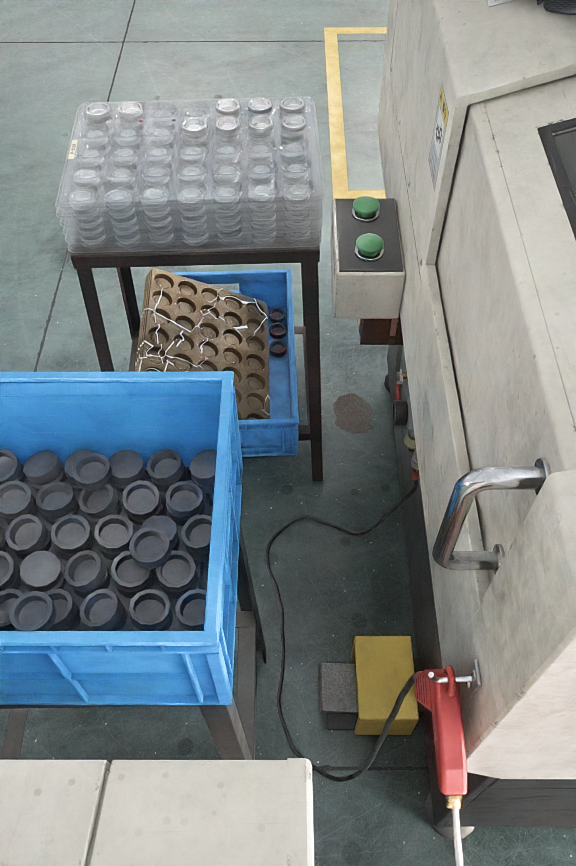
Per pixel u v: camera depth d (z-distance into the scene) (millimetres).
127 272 1582
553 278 558
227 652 687
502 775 737
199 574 775
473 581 642
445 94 757
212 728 833
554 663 455
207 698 720
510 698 533
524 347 547
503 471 498
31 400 769
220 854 322
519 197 620
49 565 751
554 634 444
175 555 756
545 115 670
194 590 735
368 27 2956
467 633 665
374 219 1078
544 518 461
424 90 878
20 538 782
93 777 350
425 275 873
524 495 548
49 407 779
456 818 619
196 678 670
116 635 584
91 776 350
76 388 753
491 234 638
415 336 944
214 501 656
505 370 596
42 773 352
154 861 320
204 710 780
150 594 735
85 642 581
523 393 550
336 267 1029
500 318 610
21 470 842
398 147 1093
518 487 499
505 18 755
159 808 338
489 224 644
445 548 575
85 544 774
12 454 827
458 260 765
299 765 354
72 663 643
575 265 559
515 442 570
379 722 1282
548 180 621
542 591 465
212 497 857
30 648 602
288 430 1456
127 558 760
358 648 1339
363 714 1271
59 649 602
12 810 338
